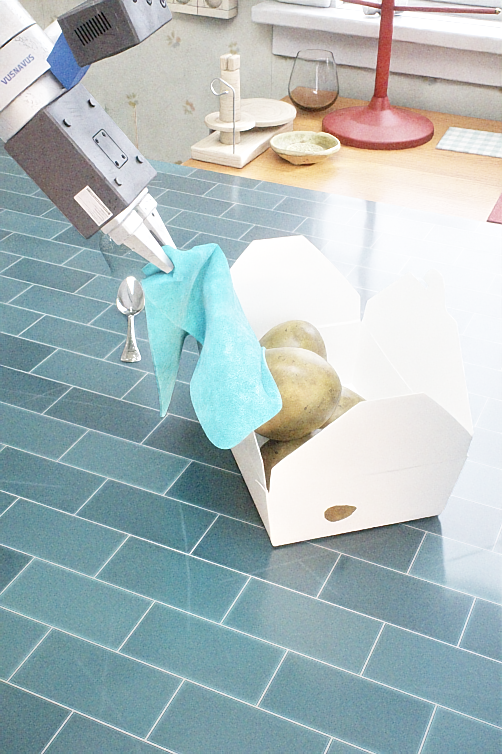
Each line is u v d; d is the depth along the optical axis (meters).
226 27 1.871
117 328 1.019
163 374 0.773
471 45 1.618
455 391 0.749
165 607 0.691
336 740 0.602
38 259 1.151
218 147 1.512
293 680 0.639
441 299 0.766
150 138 2.074
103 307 1.056
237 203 1.300
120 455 0.838
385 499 0.743
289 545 0.747
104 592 0.703
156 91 2.010
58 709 0.618
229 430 0.699
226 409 0.698
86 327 1.019
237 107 1.496
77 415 0.886
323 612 0.690
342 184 1.450
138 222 0.682
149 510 0.778
